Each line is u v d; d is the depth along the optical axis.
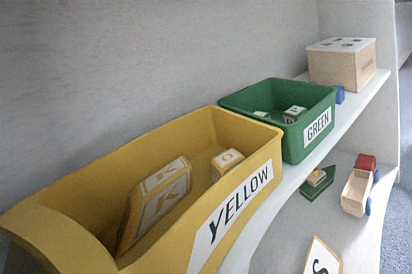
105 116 0.363
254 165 0.260
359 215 0.610
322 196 0.707
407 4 2.697
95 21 0.351
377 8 0.772
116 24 0.363
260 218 0.261
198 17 0.485
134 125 0.385
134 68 0.379
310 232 0.608
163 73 0.416
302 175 0.329
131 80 0.377
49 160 0.348
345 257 0.565
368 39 0.717
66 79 0.341
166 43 0.423
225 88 0.542
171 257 0.199
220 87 0.530
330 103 0.425
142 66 0.387
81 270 0.200
